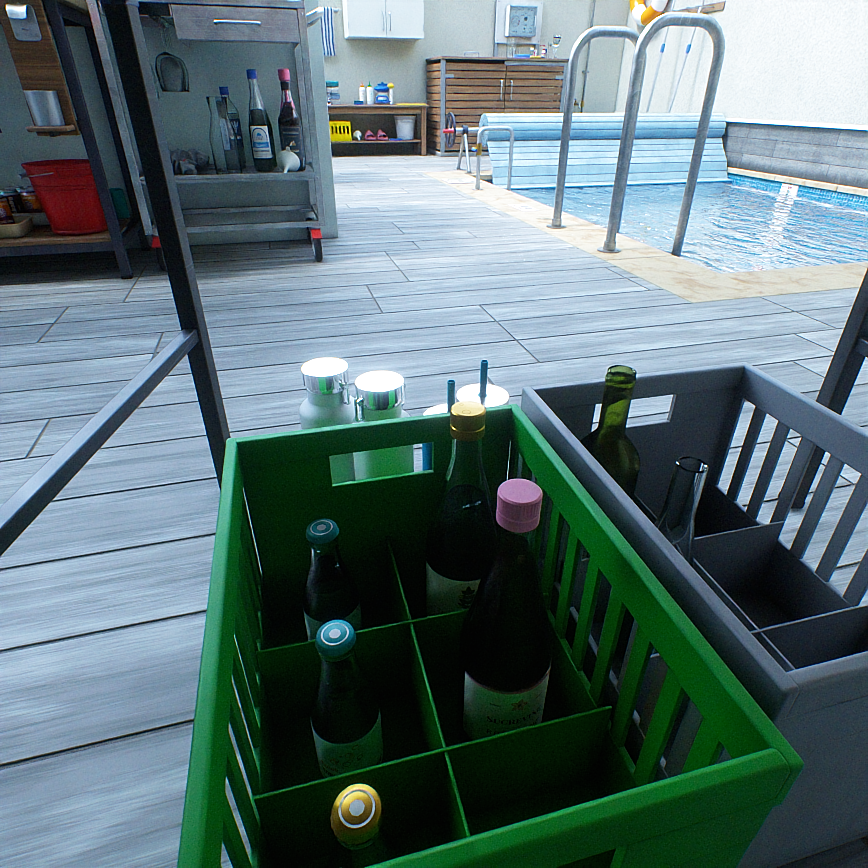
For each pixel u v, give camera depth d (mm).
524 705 481
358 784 342
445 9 5636
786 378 1304
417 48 5736
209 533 836
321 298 1791
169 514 873
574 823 261
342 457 713
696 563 619
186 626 691
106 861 480
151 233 1977
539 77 5618
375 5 5228
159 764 549
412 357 1396
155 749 562
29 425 1102
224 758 316
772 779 282
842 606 615
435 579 590
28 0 1543
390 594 689
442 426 591
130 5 589
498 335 1525
